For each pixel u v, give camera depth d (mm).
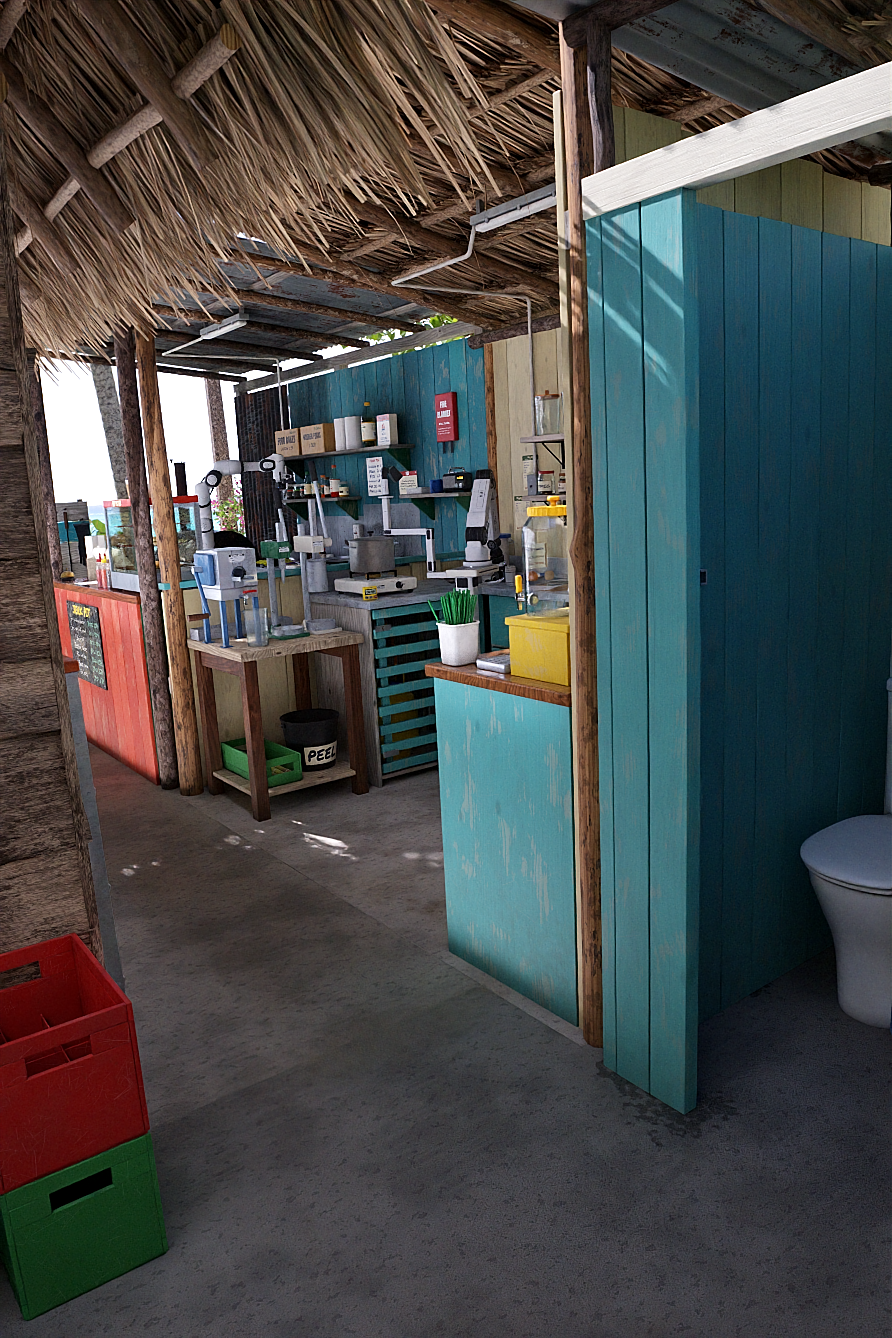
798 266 2281
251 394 7883
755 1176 1875
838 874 2223
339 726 4724
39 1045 1558
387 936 3007
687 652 1874
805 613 2475
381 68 2097
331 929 3074
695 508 1835
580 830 2273
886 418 2603
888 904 2186
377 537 4570
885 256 2509
